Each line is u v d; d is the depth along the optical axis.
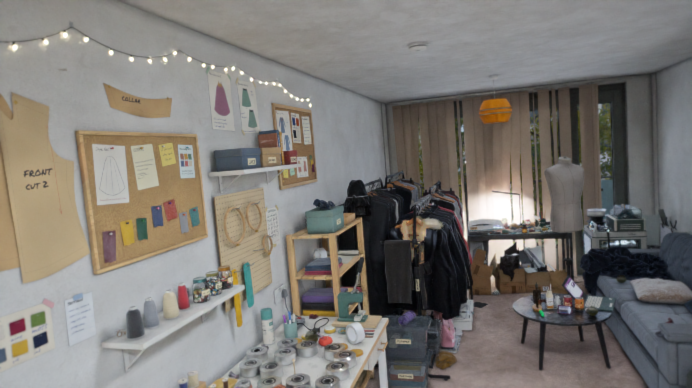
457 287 3.585
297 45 2.667
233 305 2.370
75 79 1.553
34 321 1.369
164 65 1.991
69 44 1.539
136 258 1.749
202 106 2.243
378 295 4.000
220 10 1.956
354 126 4.836
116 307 1.669
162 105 1.962
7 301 1.299
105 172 1.635
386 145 6.269
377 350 2.589
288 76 3.257
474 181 5.999
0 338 1.273
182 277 2.030
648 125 5.484
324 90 3.981
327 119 4.016
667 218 5.207
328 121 4.039
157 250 1.868
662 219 5.055
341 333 2.664
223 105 2.419
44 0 1.460
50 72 1.465
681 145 4.729
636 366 3.307
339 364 2.171
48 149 1.437
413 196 5.547
